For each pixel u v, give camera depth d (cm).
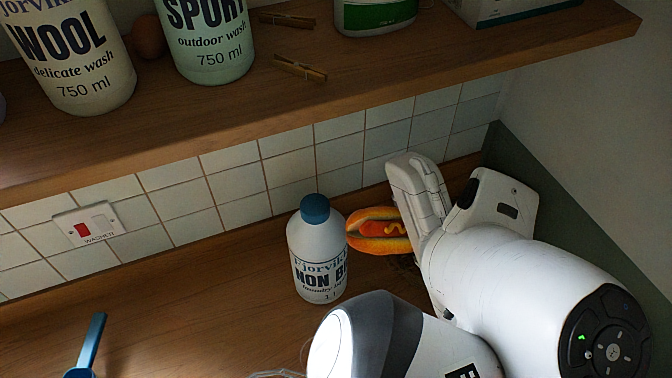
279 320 85.3
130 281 88.9
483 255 33.4
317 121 47.8
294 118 46.3
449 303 36.4
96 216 72.8
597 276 26.5
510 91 92.0
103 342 83.0
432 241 40.2
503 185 39.3
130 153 42.2
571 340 24.4
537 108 86.0
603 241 80.1
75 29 38.7
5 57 52.2
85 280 83.6
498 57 51.2
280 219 92.5
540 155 89.2
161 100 47.1
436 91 83.0
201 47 44.1
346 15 51.5
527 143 91.8
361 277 90.9
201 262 93.1
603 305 25.1
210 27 42.8
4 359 81.2
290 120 46.3
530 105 87.6
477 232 36.4
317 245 71.8
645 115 65.2
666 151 63.8
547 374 25.2
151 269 88.6
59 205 69.7
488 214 38.4
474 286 31.9
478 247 34.8
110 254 82.2
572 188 83.5
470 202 38.7
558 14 56.9
